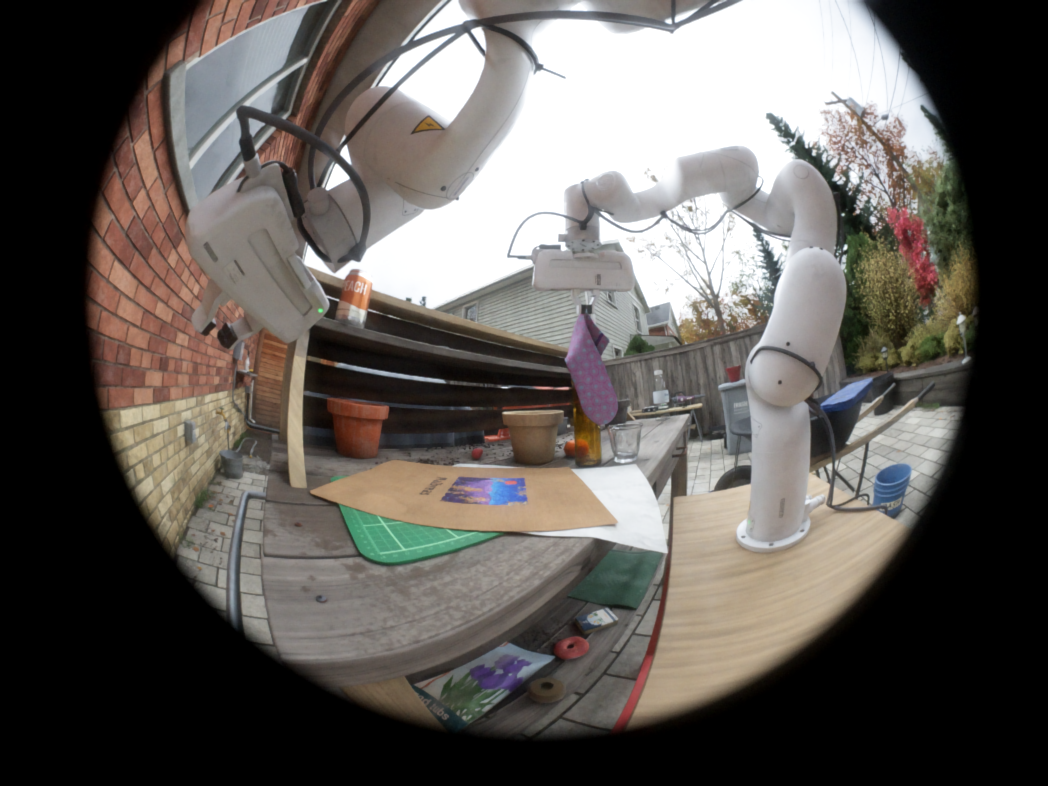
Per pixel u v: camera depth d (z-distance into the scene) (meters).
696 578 0.131
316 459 0.255
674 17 0.102
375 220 0.198
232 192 0.070
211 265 0.068
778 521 0.130
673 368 4.236
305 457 0.245
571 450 0.463
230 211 0.068
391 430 0.510
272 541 0.051
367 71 0.094
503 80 0.124
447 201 0.187
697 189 0.359
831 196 0.176
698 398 3.750
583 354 0.433
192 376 0.506
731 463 1.836
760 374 0.196
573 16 0.086
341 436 0.327
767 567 0.083
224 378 1.091
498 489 0.273
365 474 0.253
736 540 0.170
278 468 0.166
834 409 0.573
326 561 0.064
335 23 0.554
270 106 0.743
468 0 0.091
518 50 0.117
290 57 0.556
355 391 0.473
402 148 0.143
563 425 0.833
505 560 0.120
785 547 0.094
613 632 0.233
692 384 3.907
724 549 0.164
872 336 1.751
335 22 0.548
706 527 0.240
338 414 0.330
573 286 0.465
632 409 4.476
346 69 1.146
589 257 0.469
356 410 0.344
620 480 0.285
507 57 0.115
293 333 0.197
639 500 0.214
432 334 0.695
